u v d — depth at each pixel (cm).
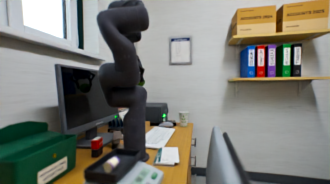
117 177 44.4
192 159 198.4
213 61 190.7
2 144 52.1
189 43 194.3
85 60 114.0
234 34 169.8
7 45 68.2
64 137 66.0
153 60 203.4
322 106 172.6
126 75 60.7
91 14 129.2
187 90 197.0
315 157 175.1
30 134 60.5
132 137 67.7
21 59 73.1
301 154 177.3
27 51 75.6
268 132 182.3
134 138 67.8
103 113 100.1
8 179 43.6
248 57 157.3
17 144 53.3
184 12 194.9
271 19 153.7
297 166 178.3
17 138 56.3
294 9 150.1
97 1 128.0
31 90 77.2
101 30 53.3
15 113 70.8
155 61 203.0
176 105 200.0
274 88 179.9
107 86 64.4
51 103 87.5
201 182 183.4
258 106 183.4
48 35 103.5
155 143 87.3
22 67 73.5
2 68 66.4
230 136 189.7
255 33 156.2
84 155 76.3
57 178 56.2
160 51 201.5
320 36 159.8
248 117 185.6
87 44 130.6
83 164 67.5
